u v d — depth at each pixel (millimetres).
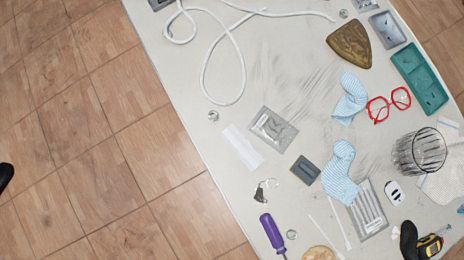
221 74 802
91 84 1652
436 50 1674
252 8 841
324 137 766
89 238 1481
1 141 1593
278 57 810
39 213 1505
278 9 840
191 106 786
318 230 720
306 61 807
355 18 804
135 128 1597
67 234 1483
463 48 1680
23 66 1691
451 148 730
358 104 764
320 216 727
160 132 1591
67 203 1518
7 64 1699
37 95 1647
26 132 1602
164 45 822
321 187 741
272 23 831
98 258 1459
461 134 760
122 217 1504
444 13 1734
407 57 805
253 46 817
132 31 1713
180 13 835
